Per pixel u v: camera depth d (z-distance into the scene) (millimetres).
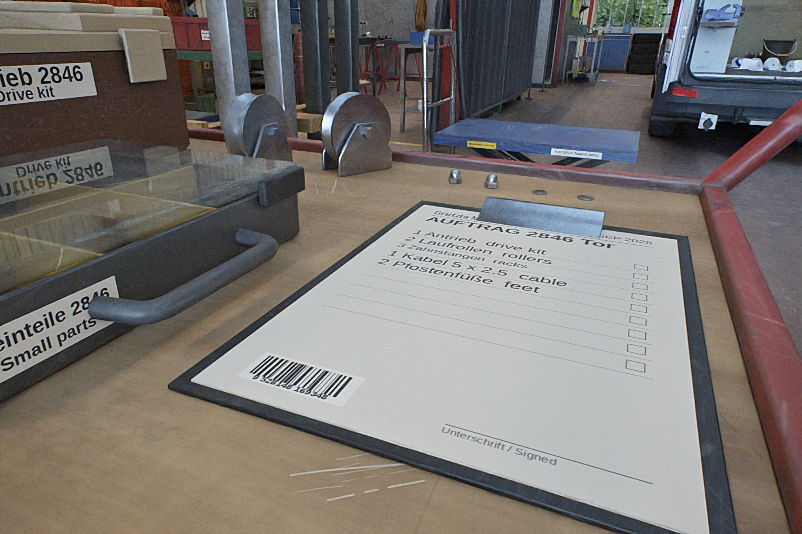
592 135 2459
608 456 208
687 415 232
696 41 4802
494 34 6103
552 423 225
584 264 378
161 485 197
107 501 190
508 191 560
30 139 494
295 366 259
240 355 267
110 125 565
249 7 11697
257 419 230
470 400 238
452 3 4645
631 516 184
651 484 196
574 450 211
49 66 498
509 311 313
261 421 229
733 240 404
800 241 2928
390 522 184
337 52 1751
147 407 236
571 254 395
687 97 4547
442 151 4543
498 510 189
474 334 289
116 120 570
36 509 187
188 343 284
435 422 224
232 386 244
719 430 226
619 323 303
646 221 479
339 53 1750
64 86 514
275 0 1363
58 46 503
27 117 488
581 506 188
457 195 543
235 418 231
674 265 380
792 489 192
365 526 182
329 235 433
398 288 338
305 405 233
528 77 8226
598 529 183
